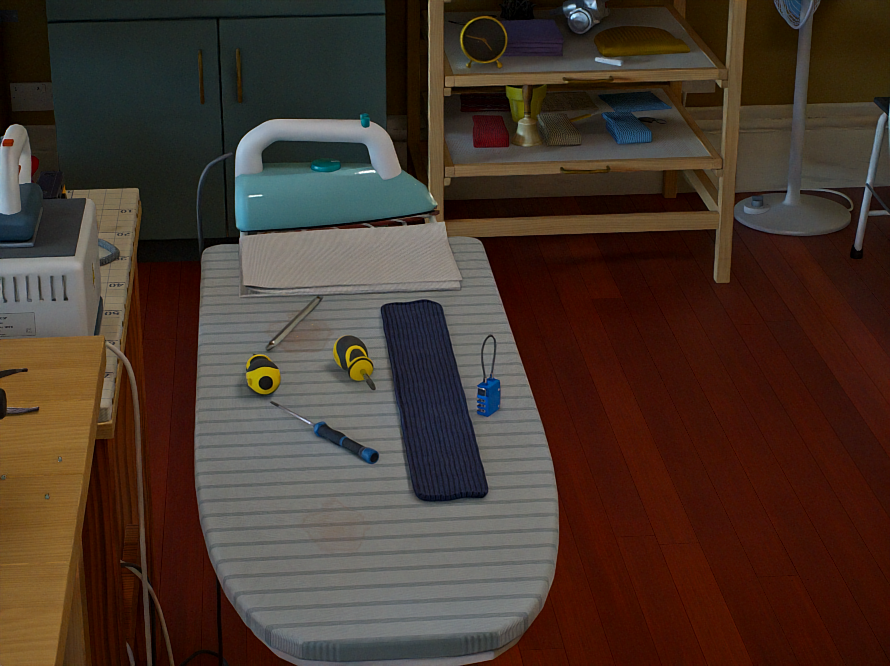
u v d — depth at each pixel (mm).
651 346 4506
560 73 4614
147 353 4466
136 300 3043
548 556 1845
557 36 4759
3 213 2331
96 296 2483
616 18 5106
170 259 4993
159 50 4712
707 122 5422
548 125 4881
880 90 5449
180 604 3462
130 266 2797
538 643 3347
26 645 1665
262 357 2196
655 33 4877
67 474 1955
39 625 1694
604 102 5173
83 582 2330
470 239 2623
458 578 1807
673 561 3603
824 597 3486
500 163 4699
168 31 4696
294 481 1984
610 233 5189
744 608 3452
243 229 2665
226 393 2176
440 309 2379
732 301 4755
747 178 5492
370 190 2691
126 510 3181
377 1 4717
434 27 4542
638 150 4799
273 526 1898
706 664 3287
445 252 2556
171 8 4675
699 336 4559
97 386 2154
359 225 2694
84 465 1973
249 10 4695
